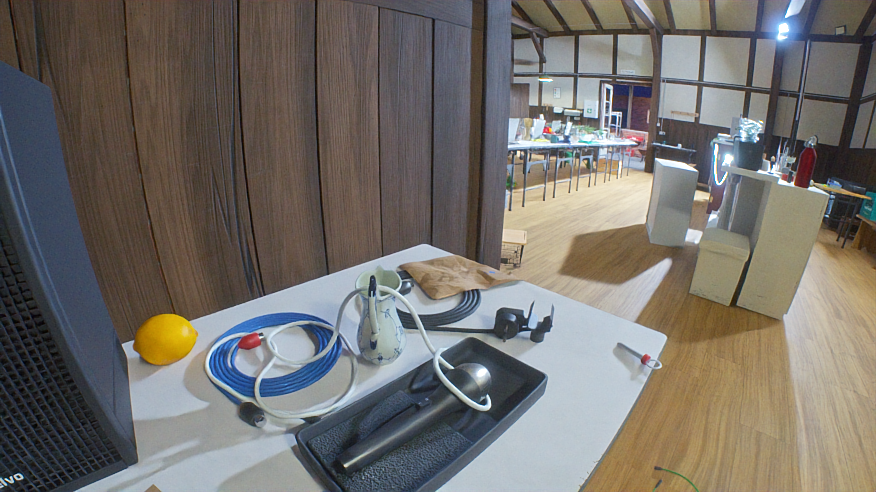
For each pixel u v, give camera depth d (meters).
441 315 0.580
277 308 0.598
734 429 1.047
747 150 1.681
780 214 1.611
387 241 0.866
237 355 0.467
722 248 1.894
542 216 3.842
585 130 6.084
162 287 0.519
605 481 0.952
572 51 8.625
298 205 0.676
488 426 0.364
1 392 0.178
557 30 8.684
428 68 0.802
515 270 2.530
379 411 0.371
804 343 1.473
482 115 0.977
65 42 0.318
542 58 9.093
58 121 0.343
